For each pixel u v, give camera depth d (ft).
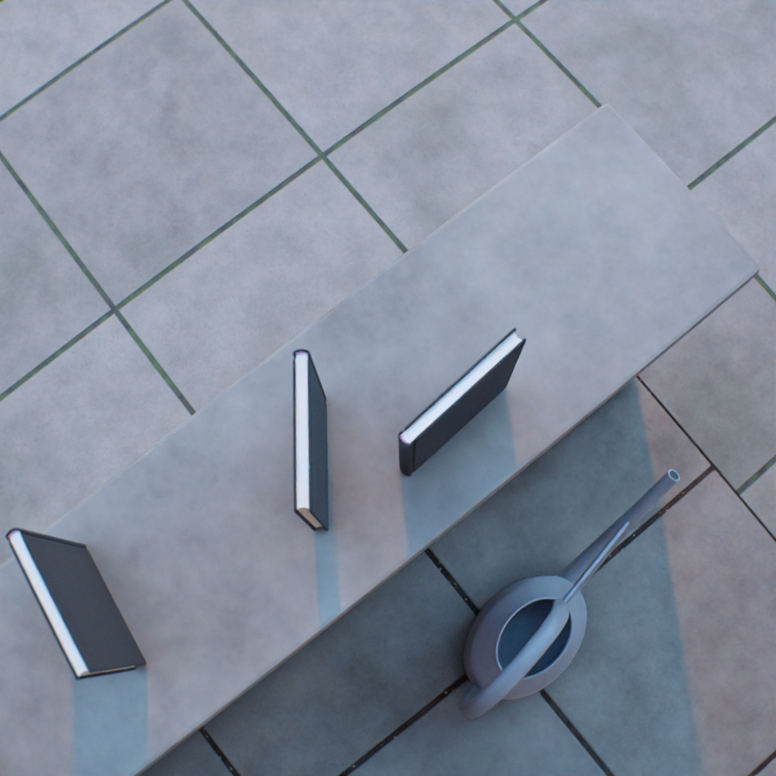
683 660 5.332
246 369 5.718
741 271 3.864
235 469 3.724
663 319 3.826
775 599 5.392
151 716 3.533
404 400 3.771
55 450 5.632
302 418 3.094
